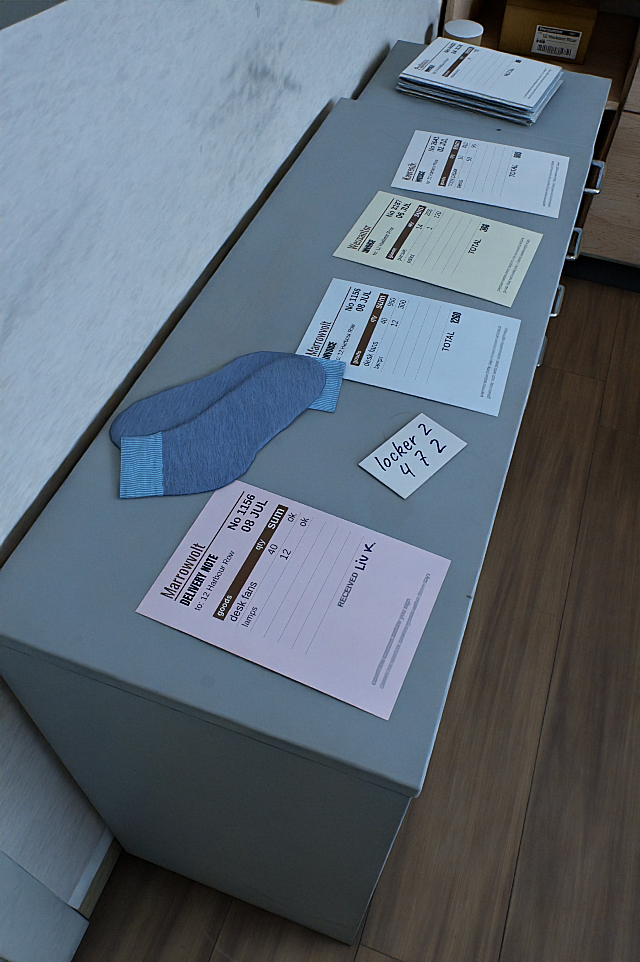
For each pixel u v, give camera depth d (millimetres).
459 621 607
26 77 515
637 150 1731
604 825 1222
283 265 877
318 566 632
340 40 1098
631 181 1786
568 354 1889
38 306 600
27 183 546
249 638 591
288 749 557
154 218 734
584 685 1365
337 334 806
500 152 1036
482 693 1350
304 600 612
